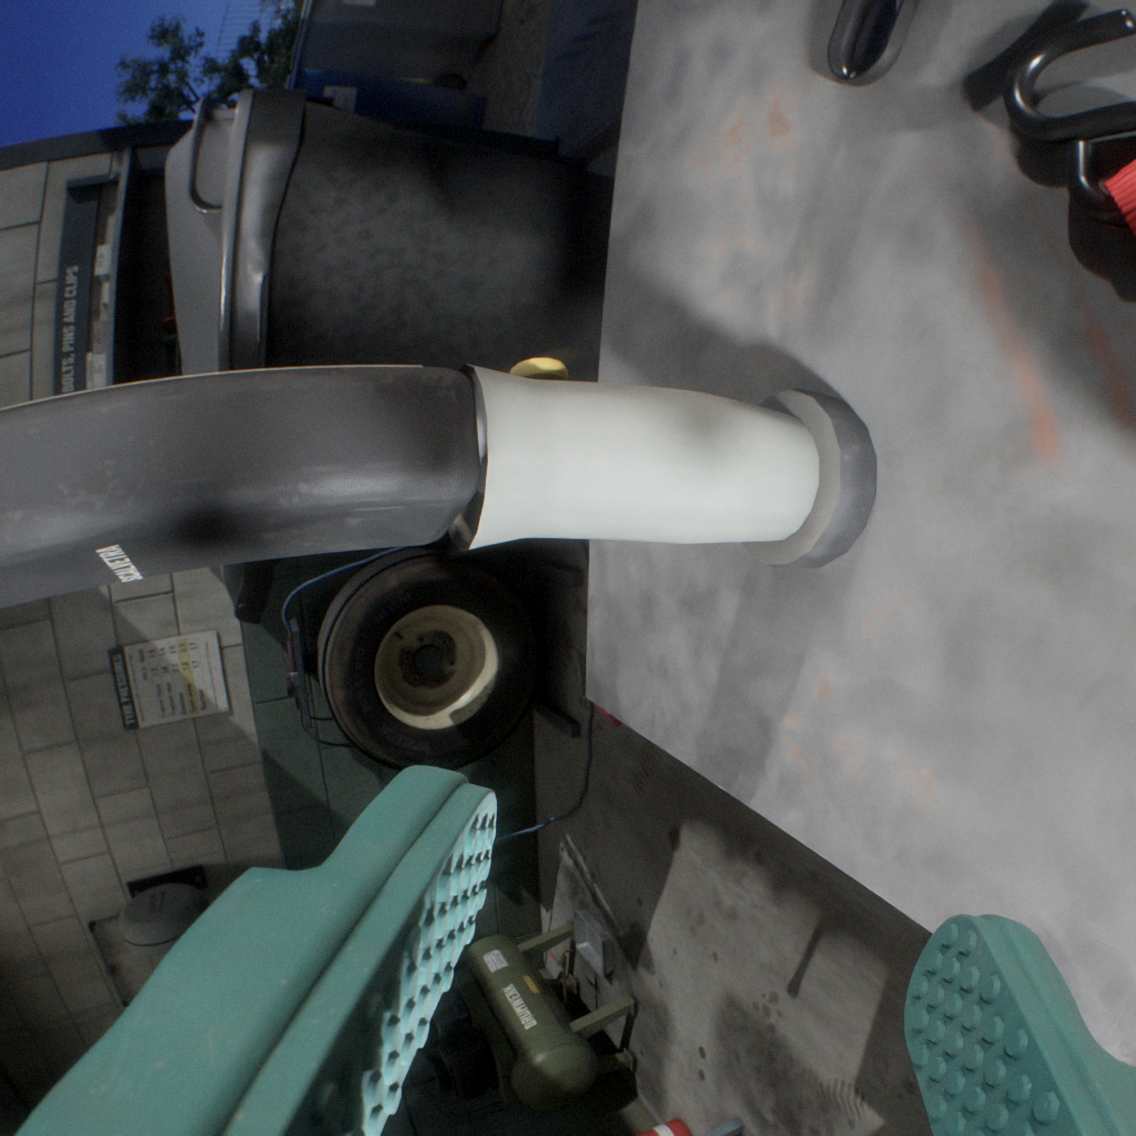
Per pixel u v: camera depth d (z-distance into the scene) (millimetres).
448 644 2277
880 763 223
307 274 705
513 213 813
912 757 211
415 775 67
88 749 1892
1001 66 107
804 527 200
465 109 2162
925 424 174
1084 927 172
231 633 2054
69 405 84
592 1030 2558
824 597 226
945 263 150
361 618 1926
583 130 1613
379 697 2087
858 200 162
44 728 1760
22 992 2009
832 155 162
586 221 888
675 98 206
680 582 294
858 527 199
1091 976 173
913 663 202
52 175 893
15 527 84
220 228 571
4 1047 2013
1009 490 159
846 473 185
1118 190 97
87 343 1293
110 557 108
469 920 77
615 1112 2792
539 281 903
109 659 1818
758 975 1882
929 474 178
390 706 2128
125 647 1838
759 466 176
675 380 262
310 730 2384
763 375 220
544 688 2737
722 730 293
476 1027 2569
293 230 643
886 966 1456
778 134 175
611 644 360
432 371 125
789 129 170
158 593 1841
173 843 2226
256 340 708
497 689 2309
